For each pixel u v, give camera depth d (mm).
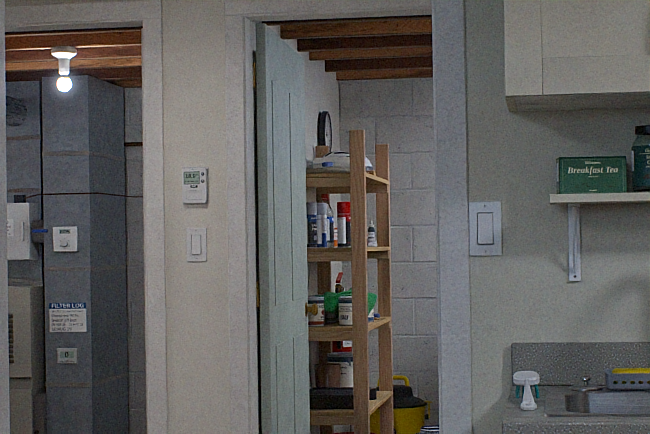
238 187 4886
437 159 3066
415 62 7455
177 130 4933
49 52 6899
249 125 4940
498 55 3059
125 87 8118
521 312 3042
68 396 7500
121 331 8005
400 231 7946
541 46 2727
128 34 6406
